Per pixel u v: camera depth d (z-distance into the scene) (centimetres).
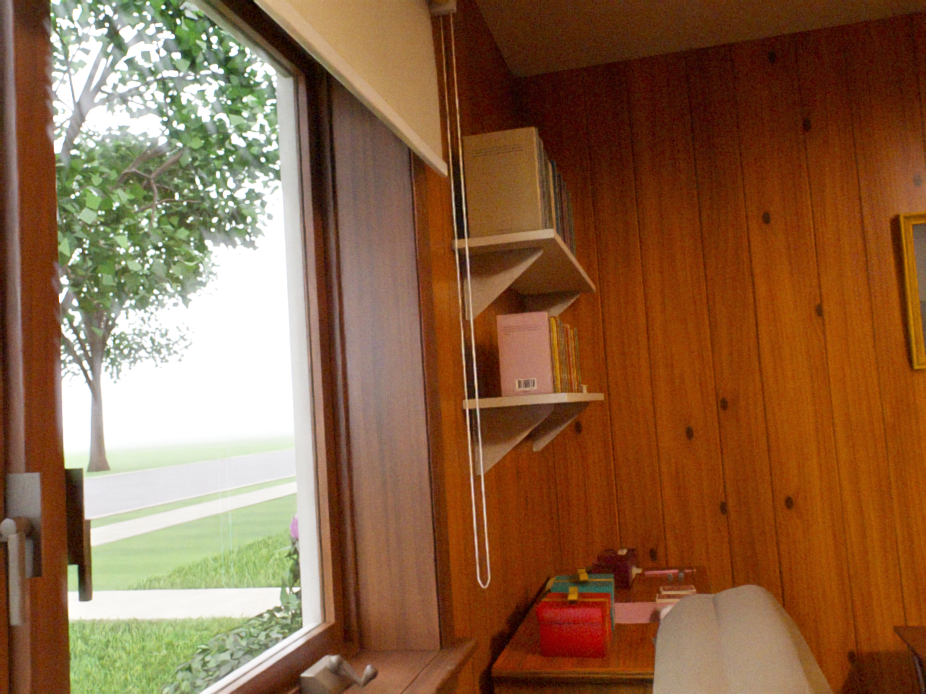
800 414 253.9
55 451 77.4
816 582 250.0
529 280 229.7
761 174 260.8
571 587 180.8
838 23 256.6
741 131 263.0
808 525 251.5
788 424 254.5
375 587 149.1
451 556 157.9
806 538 251.4
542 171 181.4
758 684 91.5
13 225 75.6
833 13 249.5
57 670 75.5
